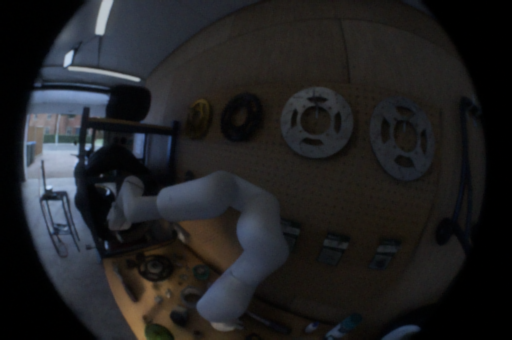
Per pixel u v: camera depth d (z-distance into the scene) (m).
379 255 0.260
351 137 0.339
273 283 0.463
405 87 0.230
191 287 0.468
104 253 0.412
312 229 0.397
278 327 0.316
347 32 0.305
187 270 0.605
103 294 0.402
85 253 0.671
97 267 0.655
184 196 0.248
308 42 0.396
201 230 0.686
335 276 0.339
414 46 0.147
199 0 0.464
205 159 0.649
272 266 0.219
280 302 0.458
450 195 0.128
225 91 0.586
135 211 0.281
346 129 0.346
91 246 0.856
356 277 0.297
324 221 0.379
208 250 0.694
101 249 0.392
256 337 0.257
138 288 0.352
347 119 0.329
